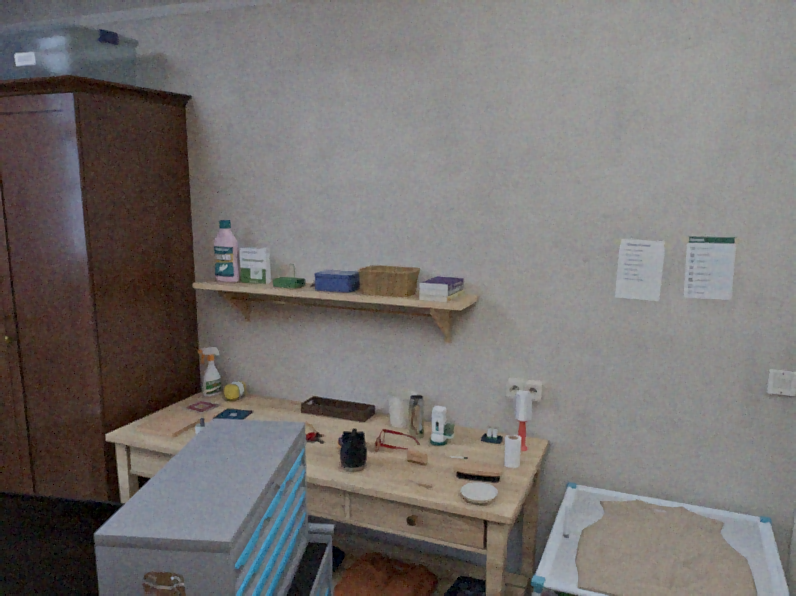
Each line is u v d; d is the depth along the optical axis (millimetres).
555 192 2359
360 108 2596
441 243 2561
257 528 1367
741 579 1892
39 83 2406
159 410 2912
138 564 1223
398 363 2725
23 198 2579
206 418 2718
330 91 2634
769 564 1979
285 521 1608
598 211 2313
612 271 2329
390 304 2449
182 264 2977
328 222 2739
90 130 2459
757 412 2224
